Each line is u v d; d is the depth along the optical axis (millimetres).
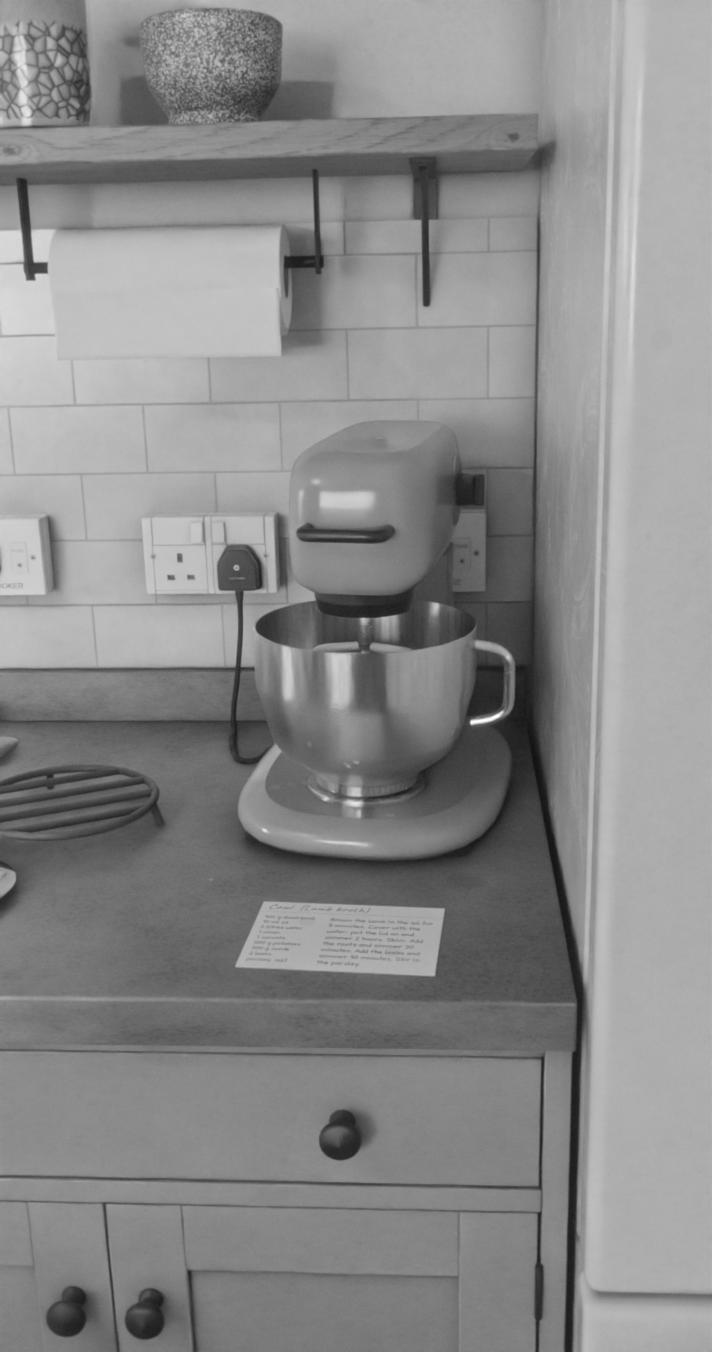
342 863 1131
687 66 707
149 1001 925
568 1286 1072
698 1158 904
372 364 1393
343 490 1064
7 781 1273
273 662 1110
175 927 1025
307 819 1136
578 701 972
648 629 798
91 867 1135
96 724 1507
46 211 1375
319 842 1121
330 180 1349
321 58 1317
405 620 1256
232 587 1415
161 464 1437
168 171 1241
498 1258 1001
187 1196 1001
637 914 853
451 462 1225
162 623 1490
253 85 1154
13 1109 989
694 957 860
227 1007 922
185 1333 1040
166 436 1428
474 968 954
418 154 1131
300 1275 1027
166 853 1159
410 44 1308
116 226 1375
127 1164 997
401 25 1303
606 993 873
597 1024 883
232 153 1130
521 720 1487
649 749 820
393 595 1119
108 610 1489
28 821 1236
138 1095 978
